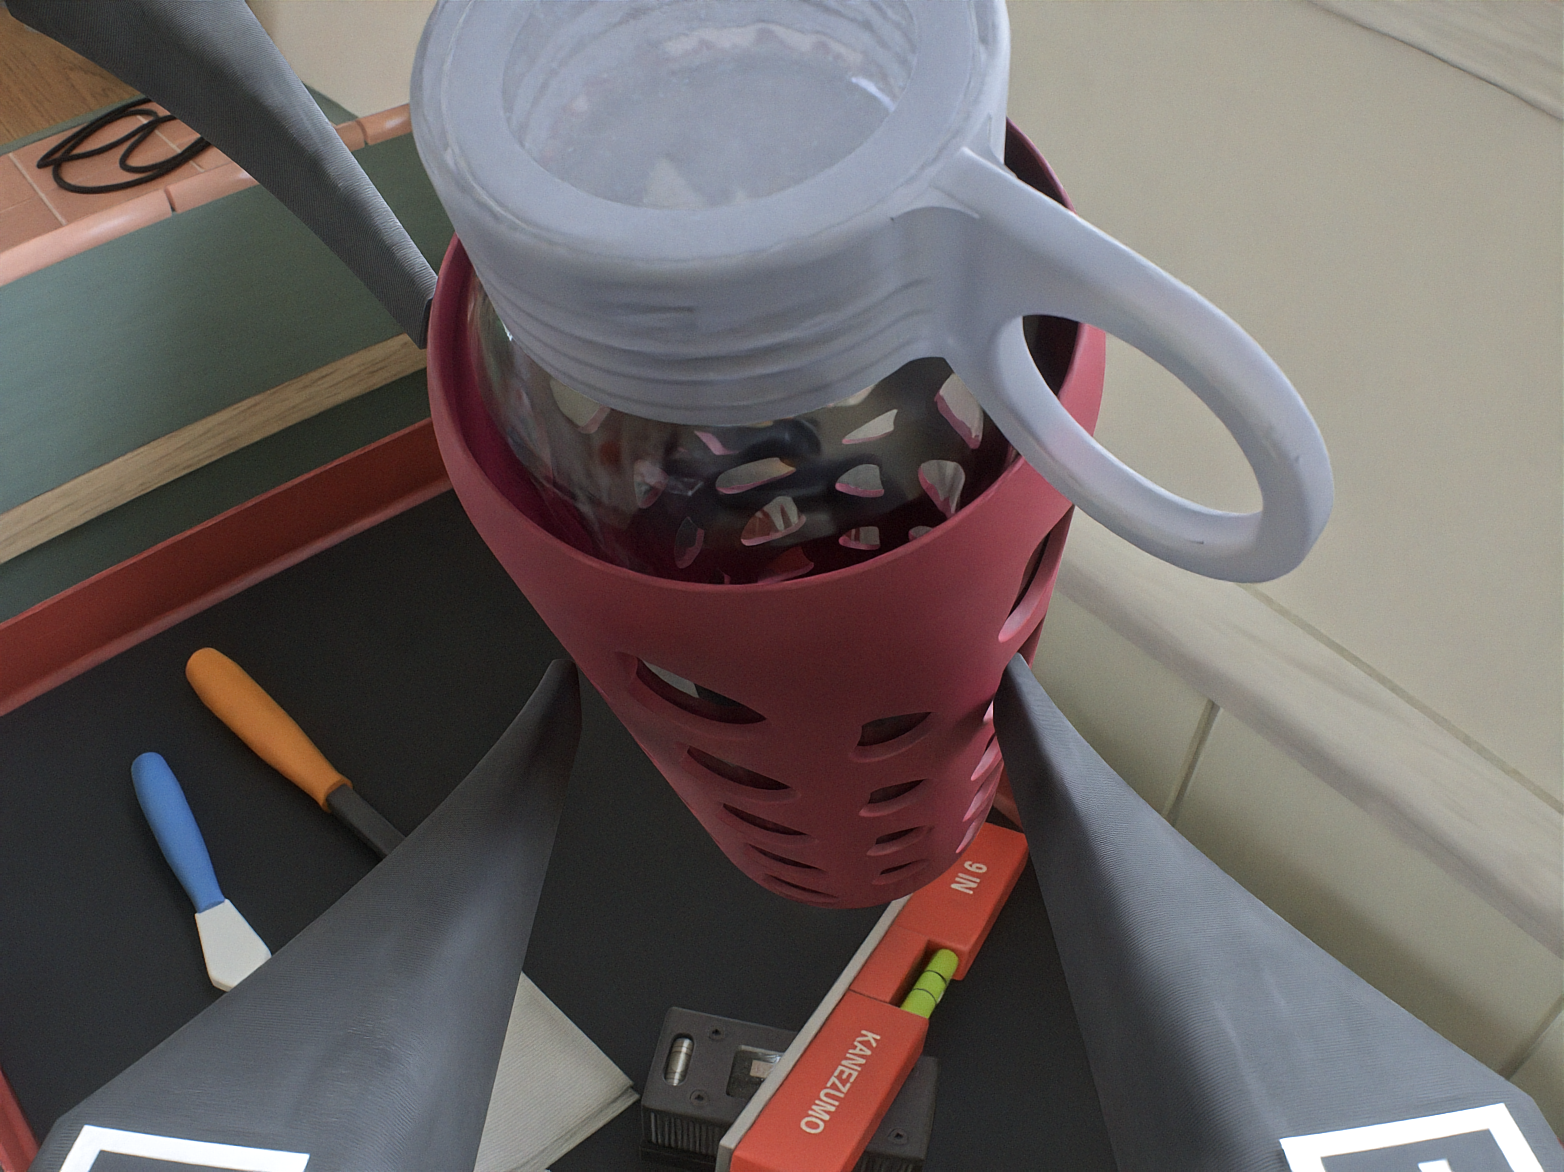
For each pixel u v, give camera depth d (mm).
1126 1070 105
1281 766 550
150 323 621
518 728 156
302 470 768
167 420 659
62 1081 453
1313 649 508
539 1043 491
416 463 719
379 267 172
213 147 908
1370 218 419
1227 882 118
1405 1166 78
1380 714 490
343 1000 101
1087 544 565
